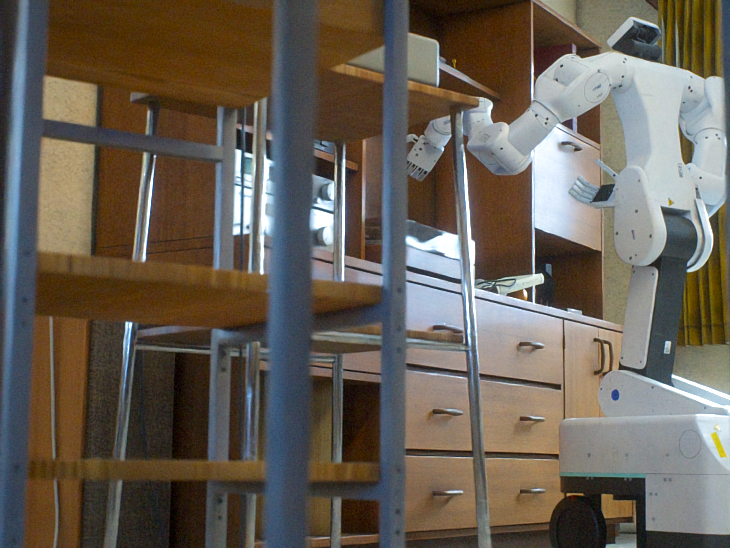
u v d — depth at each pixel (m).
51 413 2.688
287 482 0.921
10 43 0.852
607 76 3.514
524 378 3.951
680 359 5.294
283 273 0.941
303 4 0.972
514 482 3.850
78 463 1.441
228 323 1.953
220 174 2.078
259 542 2.856
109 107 3.143
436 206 4.498
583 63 3.524
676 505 3.106
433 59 2.454
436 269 3.582
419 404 3.418
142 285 1.549
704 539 3.034
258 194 2.144
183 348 2.467
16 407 1.386
